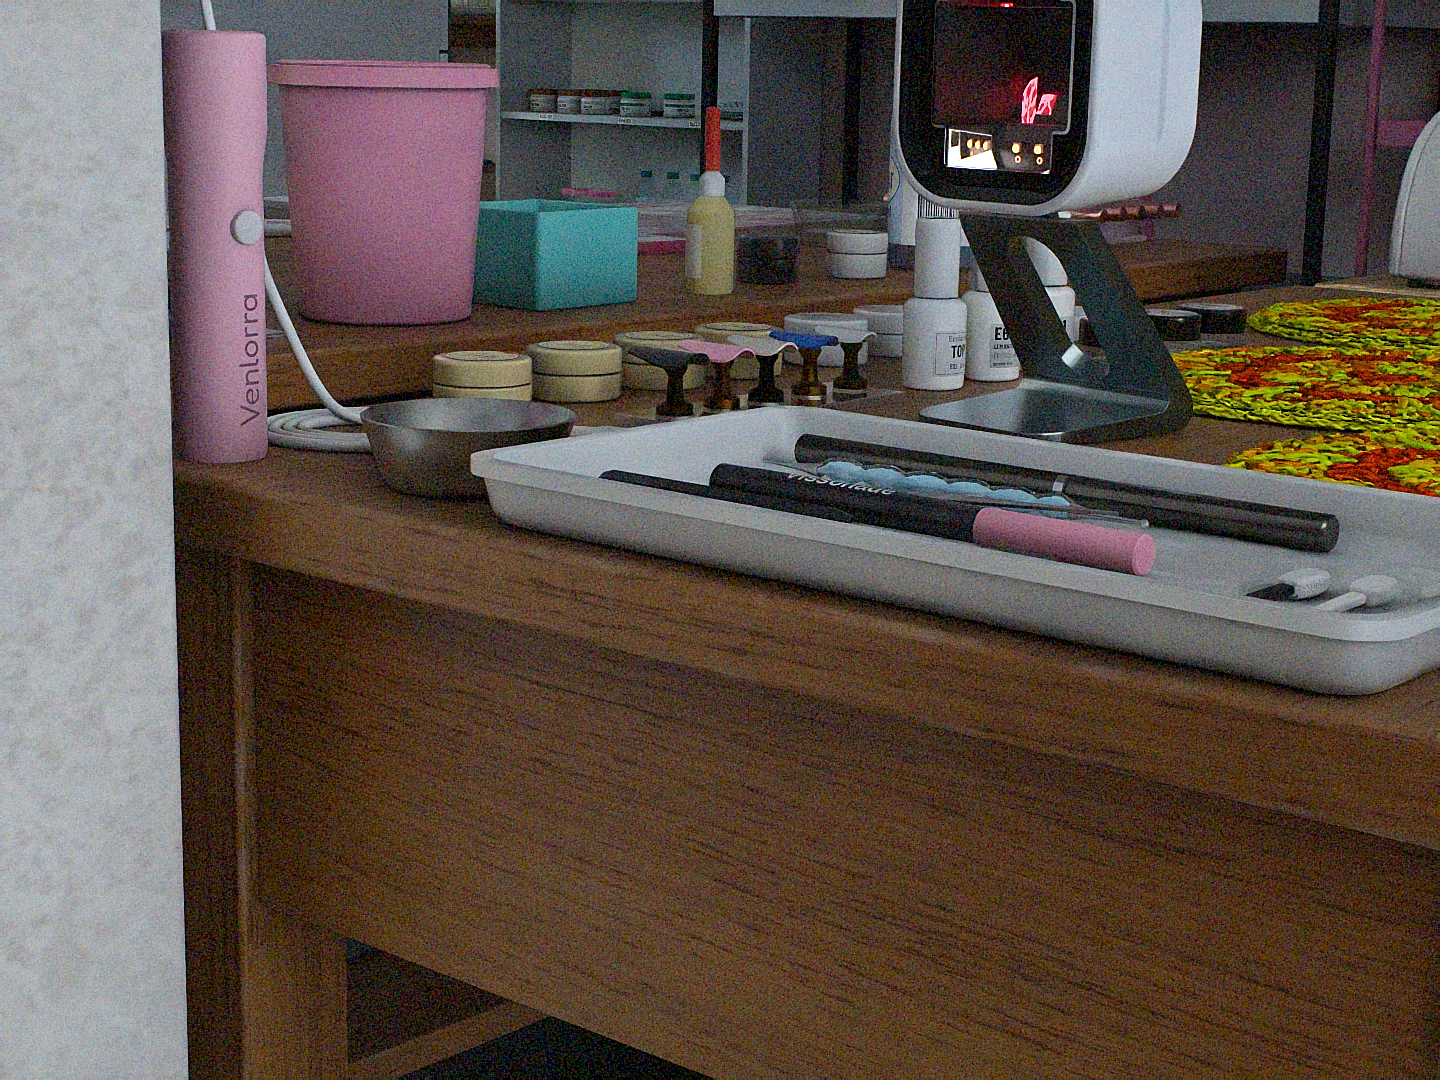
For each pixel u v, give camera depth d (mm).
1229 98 5308
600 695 626
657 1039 630
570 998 650
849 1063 587
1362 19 4595
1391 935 486
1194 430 799
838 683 538
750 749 594
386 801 689
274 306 784
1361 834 487
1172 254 1479
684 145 6355
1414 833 451
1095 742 495
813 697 545
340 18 3005
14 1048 643
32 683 630
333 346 968
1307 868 497
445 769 671
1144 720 487
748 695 592
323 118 1016
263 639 716
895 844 568
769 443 704
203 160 684
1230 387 858
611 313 1104
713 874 608
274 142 2957
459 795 668
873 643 530
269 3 2920
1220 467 623
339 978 767
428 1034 1097
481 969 673
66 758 642
